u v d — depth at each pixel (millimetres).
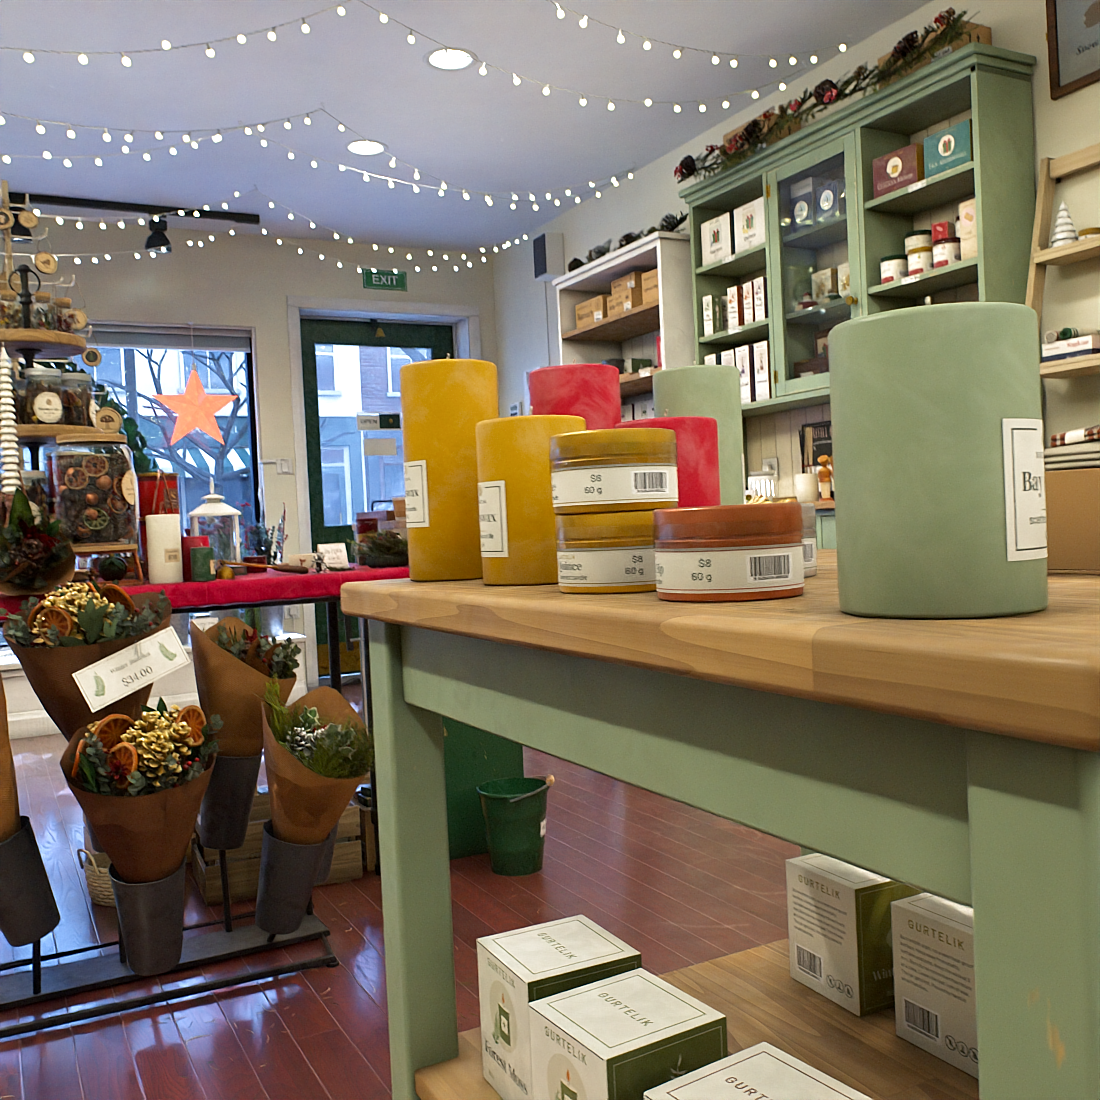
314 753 1977
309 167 4699
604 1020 600
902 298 3473
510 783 2680
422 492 726
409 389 729
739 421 824
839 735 361
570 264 4941
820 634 332
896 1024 761
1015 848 289
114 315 5381
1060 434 2870
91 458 2284
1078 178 3003
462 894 2431
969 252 3075
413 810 746
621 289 4637
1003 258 3042
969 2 3293
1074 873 273
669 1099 516
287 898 2028
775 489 3971
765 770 396
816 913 830
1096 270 2969
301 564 2879
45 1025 1843
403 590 662
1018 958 290
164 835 1784
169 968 1901
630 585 525
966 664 281
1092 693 250
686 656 394
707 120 4362
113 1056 1743
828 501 3247
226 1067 1689
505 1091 695
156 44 3464
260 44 3499
